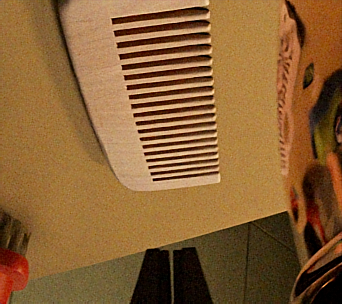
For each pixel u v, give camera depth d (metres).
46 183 0.268
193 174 0.245
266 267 0.897
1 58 0.185
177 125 0.213
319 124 0.064
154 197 0.272
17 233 0.310
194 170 0.240
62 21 0.158
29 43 0.179
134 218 0.295
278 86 0.084
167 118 0.208
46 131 0.226
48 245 0.345
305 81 0.069
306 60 0.069
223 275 0.793
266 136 0.221
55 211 0.297
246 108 0.206
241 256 0.844
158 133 0.212
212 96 0.201
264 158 0.235
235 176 0.250
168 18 0.163
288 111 0.074
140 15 0.162
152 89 0.189
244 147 0.229
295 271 0.976
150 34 0.167
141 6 0.156
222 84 0.195
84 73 0.178
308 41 0.069
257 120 0.213
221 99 0.203
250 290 0.842
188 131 0.214
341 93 0.060
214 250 0.790
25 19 0.168
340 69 0.061
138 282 0.098
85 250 0.345
